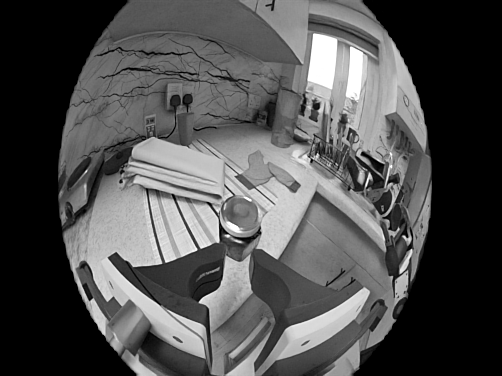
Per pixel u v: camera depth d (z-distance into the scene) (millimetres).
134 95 266
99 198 130
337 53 512
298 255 577
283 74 861
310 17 435
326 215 420
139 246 122
